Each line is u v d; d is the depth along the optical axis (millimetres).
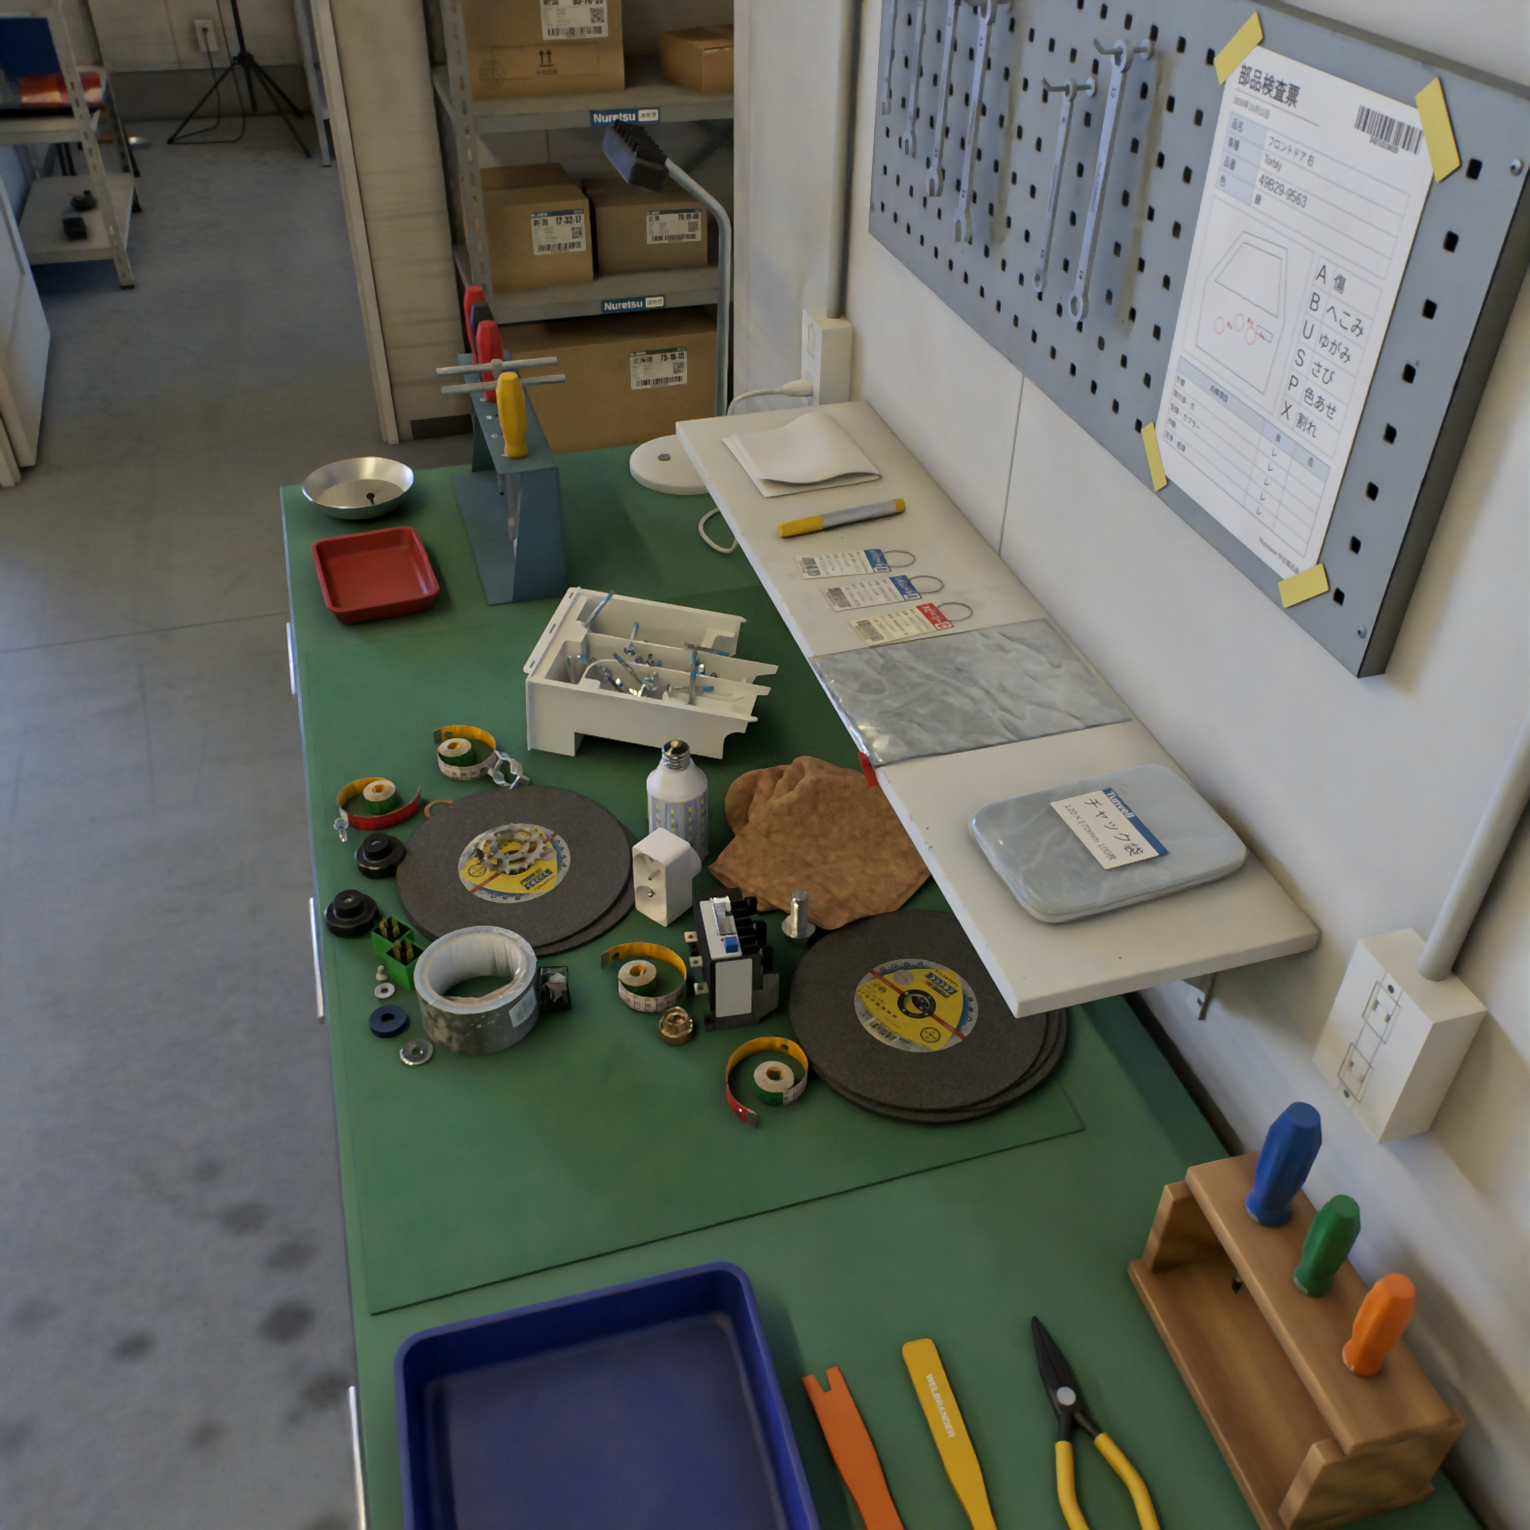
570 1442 962
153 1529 1726
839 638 1315
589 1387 993
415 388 3976
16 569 3467
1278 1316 916
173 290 4942
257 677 3129
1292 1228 967
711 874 1408
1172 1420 985
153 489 3802
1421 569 864
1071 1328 1037
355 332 4680
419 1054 1219
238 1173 2123
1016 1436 974
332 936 1335
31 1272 1991
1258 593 1028
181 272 5081
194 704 3046
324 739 1569
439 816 1447
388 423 3999
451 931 1331
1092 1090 1208
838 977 1281
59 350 4515
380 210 3669
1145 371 1084
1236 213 944
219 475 3872
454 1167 1134
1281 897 1052
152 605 3351
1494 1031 873
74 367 4414
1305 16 862
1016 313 1271
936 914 1351
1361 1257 1048
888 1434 974
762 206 1997
